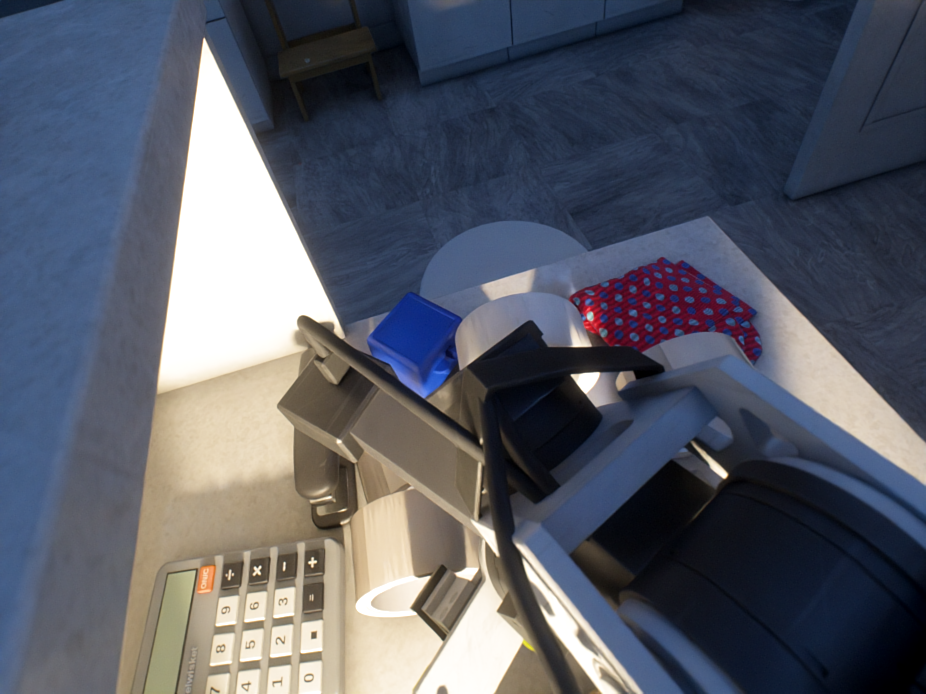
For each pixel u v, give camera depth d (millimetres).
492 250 1008
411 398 179
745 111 1847
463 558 322
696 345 378
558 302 422
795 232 1463
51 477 100
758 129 1772
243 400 526
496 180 1839
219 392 538
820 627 106
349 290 1618
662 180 1693
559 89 2148
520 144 1951
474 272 980
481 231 1044
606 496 150
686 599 118
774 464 135
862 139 1423
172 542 445
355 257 1709
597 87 2108
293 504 448
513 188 1795
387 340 479
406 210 1818
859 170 1508
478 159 1936
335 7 2499
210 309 485
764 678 103
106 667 97
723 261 534
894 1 1148
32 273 142
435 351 463
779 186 1587
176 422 523
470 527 253
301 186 2021
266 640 369
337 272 1679
